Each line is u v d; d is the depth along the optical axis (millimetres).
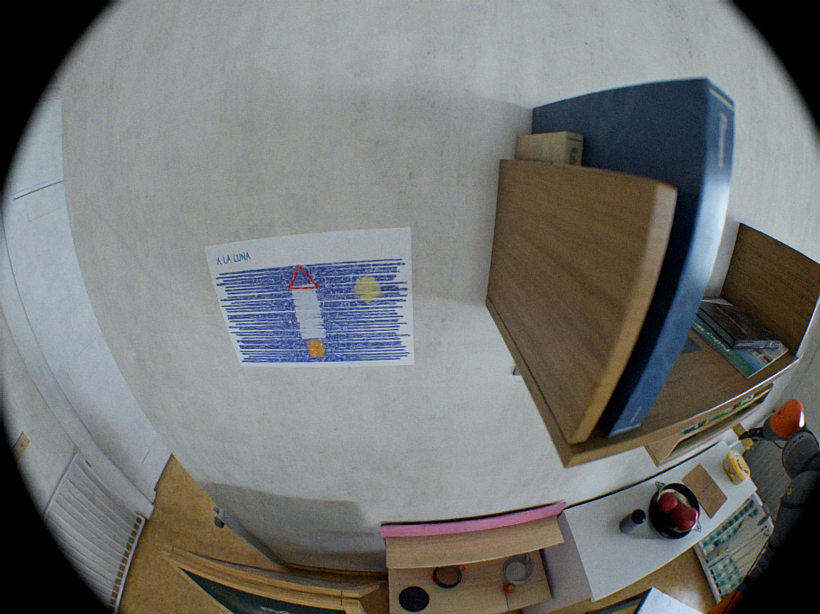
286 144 299
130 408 1231
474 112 299
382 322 420
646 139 135
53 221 614
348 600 421
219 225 335
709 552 728
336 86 273
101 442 873
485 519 746
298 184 324
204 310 391
